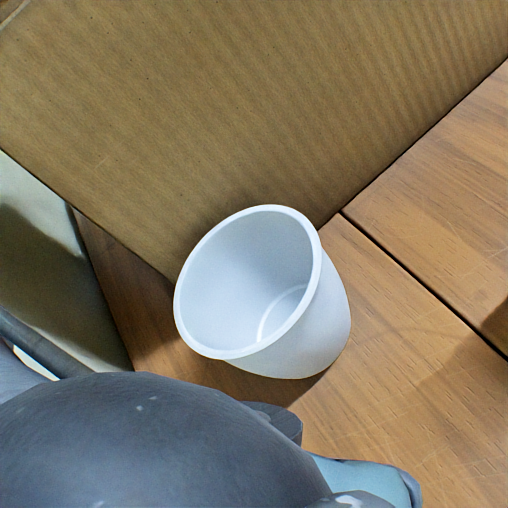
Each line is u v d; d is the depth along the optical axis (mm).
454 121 278
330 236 282
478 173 251
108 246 393
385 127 266
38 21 161
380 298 245
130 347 320
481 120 268
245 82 216
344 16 216
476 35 256
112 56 182
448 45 252
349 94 243
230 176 241
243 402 82
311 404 234
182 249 252
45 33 165
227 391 263
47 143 190
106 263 383
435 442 195
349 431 217
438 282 233
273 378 253
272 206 229
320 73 229
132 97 196
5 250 306
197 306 241
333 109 244
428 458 193
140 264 359
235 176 242
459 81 271
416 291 237
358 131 259
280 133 239
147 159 215
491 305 213
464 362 206
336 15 215
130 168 214
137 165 215
